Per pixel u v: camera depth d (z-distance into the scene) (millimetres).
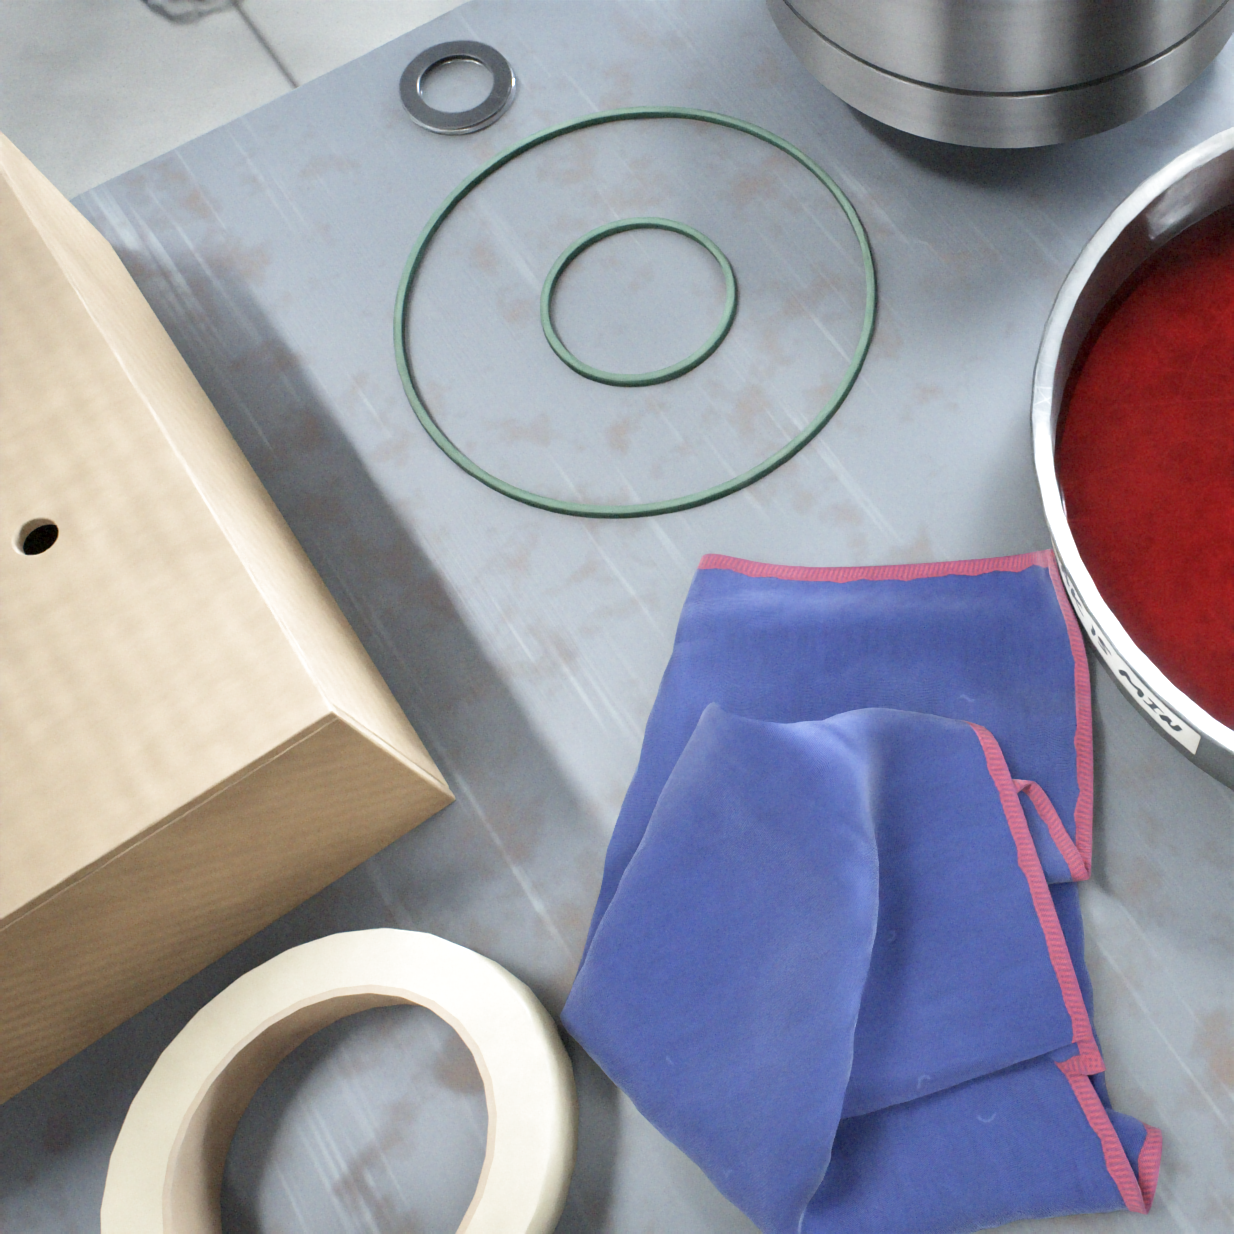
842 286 500
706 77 537
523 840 421
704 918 396
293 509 466
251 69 1642
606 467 471
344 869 415
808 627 440
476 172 516
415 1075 396
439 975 383
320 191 516
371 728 378
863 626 440
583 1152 388
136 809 340
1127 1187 373
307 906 415
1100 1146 376
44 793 342
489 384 484
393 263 504
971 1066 380
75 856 336
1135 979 404
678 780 403
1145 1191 376
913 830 408
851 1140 384
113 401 384
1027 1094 382
